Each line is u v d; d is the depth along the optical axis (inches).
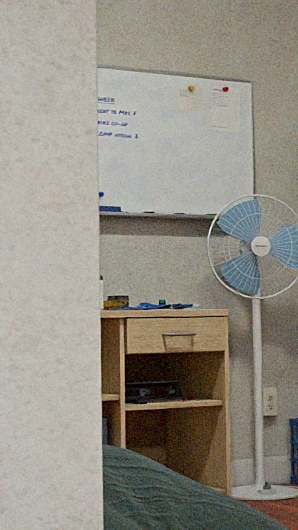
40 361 53.25
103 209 192.09
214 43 207.62
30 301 53.16
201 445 189.06
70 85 54.69
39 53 53.99
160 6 202.53
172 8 203.70
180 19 204.40
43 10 54.20
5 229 52.74
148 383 189.49
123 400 175.26
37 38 53.98
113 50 197.57
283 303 212.16
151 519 84.50
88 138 55.01
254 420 207.83
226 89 206.79
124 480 86.92
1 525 51.95
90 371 54.46
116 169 196.10
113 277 195.44
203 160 204.62
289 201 213.94
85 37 55.20
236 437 205.80
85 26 55.23
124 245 196.76
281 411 210.77
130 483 87.00
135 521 82.89
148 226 199.21
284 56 215.01
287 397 211.57
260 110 211.78
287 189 213.86
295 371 212.72
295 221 214.38
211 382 186.94
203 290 203.96
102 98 195.44
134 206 197.43
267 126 212.36
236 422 205.95
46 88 54.08
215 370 186.06
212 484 186.35
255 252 195.27
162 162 200.54
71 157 54.53
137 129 198.45
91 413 54.38
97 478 54.37
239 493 192.93
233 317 206.73
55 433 53.44
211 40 207.34
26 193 53.33
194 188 203.43
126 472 88.09
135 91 198.63
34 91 53.77
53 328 53.65
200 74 205.86
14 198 53.02
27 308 53.07
